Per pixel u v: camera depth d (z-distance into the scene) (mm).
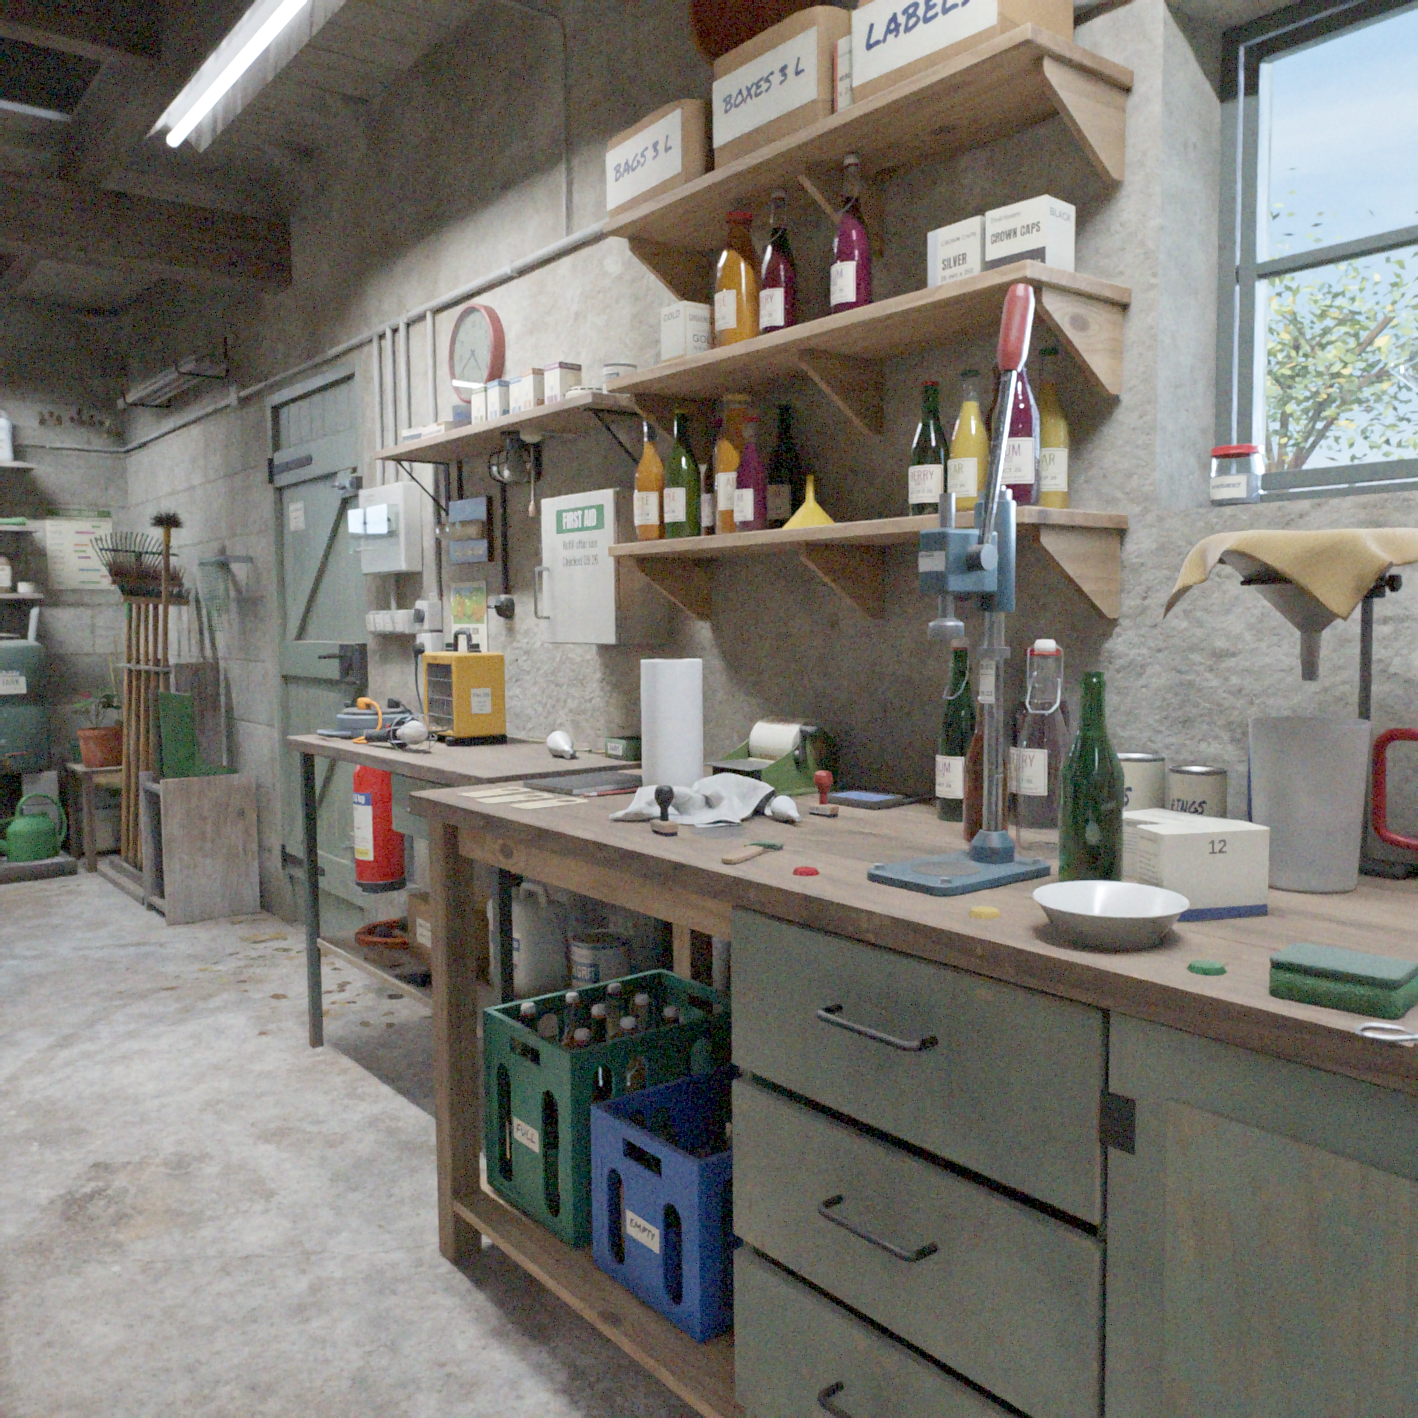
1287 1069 972
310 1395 1841
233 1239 2309
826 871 1481
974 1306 1240
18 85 5369
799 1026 1430
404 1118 2862
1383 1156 917
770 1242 1492
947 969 1248
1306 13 1693
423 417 3581
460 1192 2211
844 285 1959
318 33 3328
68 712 6213
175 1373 1898
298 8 2568
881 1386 1352
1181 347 1766
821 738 2175
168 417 5675
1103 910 1220
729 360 2119
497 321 3183
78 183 3925
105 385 6202
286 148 4132
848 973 1361
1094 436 1818
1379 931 1180
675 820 1848
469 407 3092
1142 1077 1075
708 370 2203
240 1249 2272
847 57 1876
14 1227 2363
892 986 1308
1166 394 1749
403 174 3604
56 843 5713
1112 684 1815
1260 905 1240
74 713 5783
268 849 4866
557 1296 2104
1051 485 1796
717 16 2303
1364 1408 935
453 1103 2194
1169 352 1748
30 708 5753
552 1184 2099
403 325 3609
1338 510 1546
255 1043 3380
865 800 1950
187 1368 1911
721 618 2534
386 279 3733
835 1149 1392
